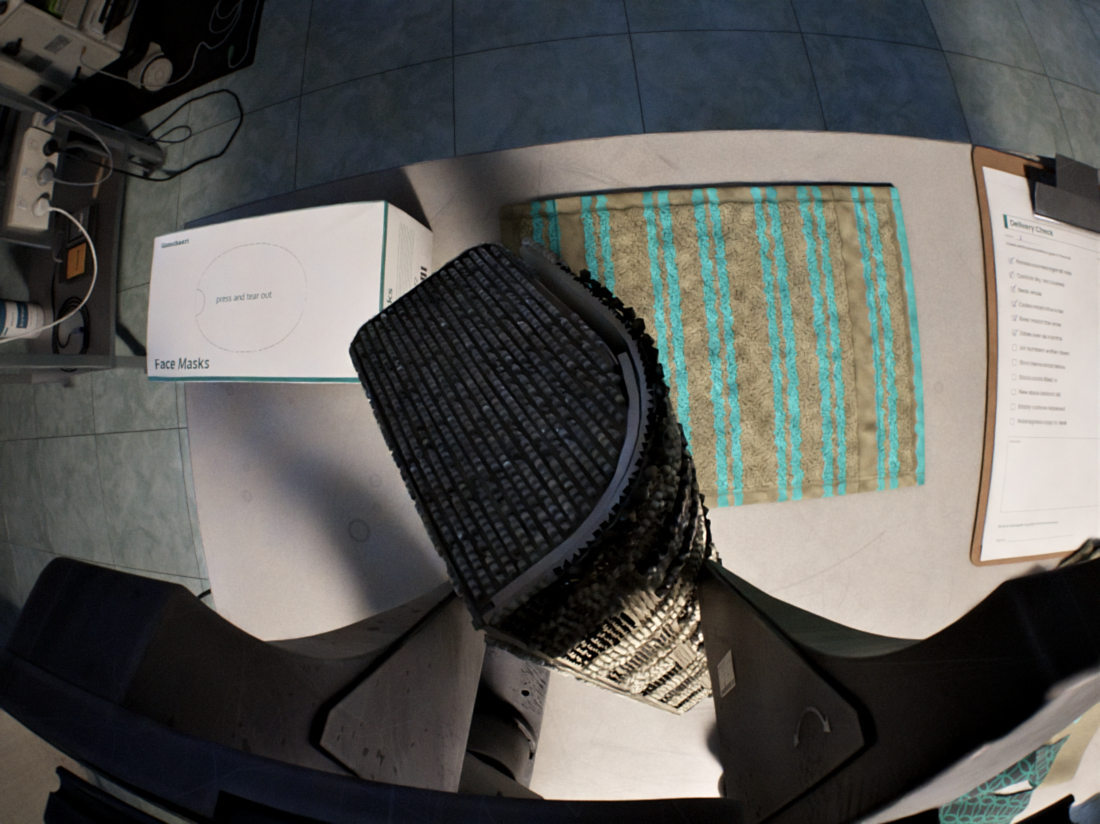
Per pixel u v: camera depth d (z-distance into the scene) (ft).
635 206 1.208
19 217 2.570
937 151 1.106
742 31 3.475
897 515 1.164
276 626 1.391
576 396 0.366
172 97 4.148
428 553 1.316
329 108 3.923
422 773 0.283
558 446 0.349
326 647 0.236
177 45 4.133
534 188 1.248
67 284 3.721
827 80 3.409
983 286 1.107
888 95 3.343
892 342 1.141
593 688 1.277
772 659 0.272
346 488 1.338
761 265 1.176
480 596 0.309
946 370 1.133
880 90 3.350
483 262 0.469
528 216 1.240
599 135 3.661
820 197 1.149
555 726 1.295
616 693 0.509
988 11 3.096
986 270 1.095
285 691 0.164
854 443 1.163
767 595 0.338
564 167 1.237
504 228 1.249
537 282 0.441
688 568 0.445
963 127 3.257
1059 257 1.049
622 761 1.276
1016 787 1.051
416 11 3.799
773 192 1.164
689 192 1.190
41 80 3.103
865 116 3.385
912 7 3.235
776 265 1.172
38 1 2.348
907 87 3.311
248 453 1.376
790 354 1.176
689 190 1.190
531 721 1.267
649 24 3.568
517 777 1.095
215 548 1.408
